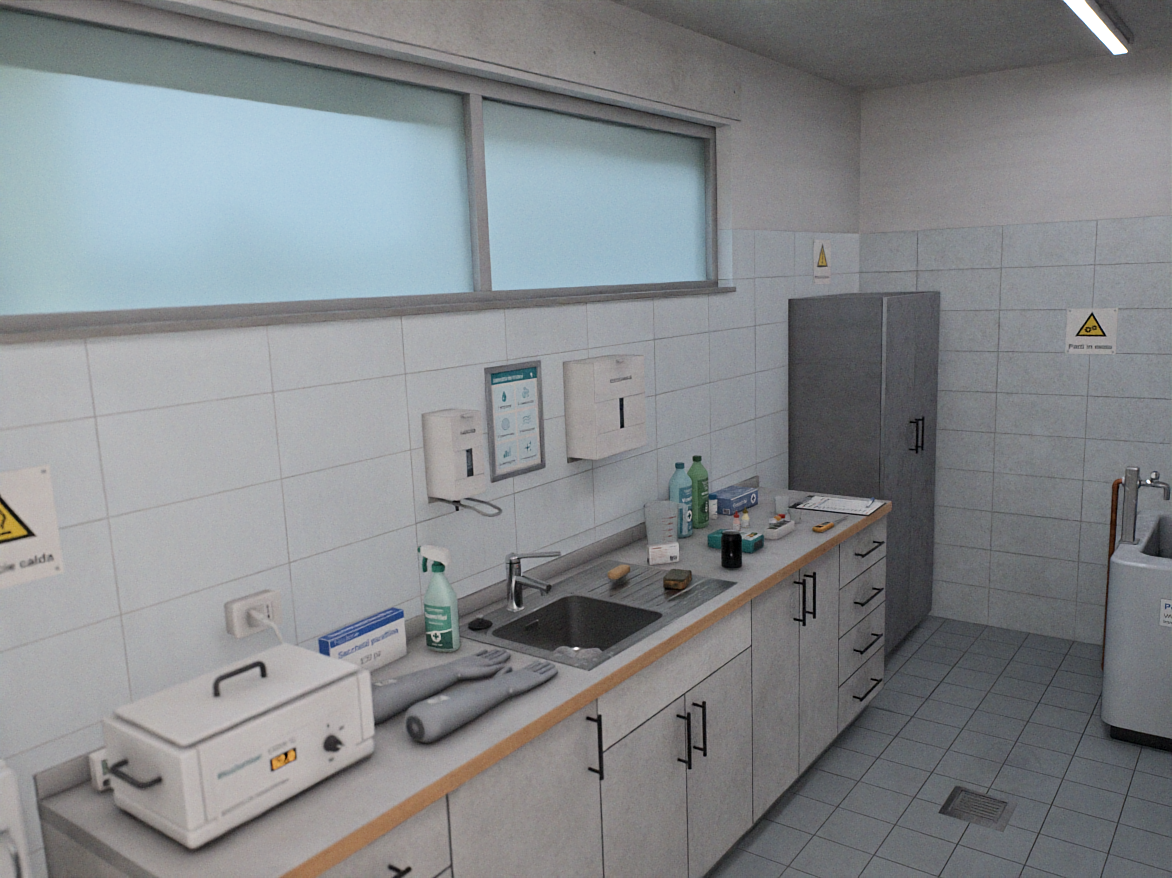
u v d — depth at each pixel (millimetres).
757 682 2953
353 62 2328
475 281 2759
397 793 1756
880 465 4148
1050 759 3524
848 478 4244
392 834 1737
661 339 3440
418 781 1796
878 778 3438
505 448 2783
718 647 2724
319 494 2261
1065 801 3247
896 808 3243
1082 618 4573
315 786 1791
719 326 3782
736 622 2805
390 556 2458
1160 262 4148
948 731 3764
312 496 2245
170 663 1984
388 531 2446
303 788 1753
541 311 2879
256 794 1670
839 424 4228
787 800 3317
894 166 4752
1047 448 4543
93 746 1865
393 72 2432
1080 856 2945
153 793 1626
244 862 1562
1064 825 3110
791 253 4270
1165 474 4268
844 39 3674
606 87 3031
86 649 1840
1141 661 3521
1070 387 4440
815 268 4487
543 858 2117
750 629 2885
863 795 3331
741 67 3771
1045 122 4324
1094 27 3355
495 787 1964
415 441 2499
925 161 4661
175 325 1919
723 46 3645
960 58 4093
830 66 4156
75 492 1801
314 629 2279
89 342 1802
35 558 1749
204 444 2010
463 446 2482
